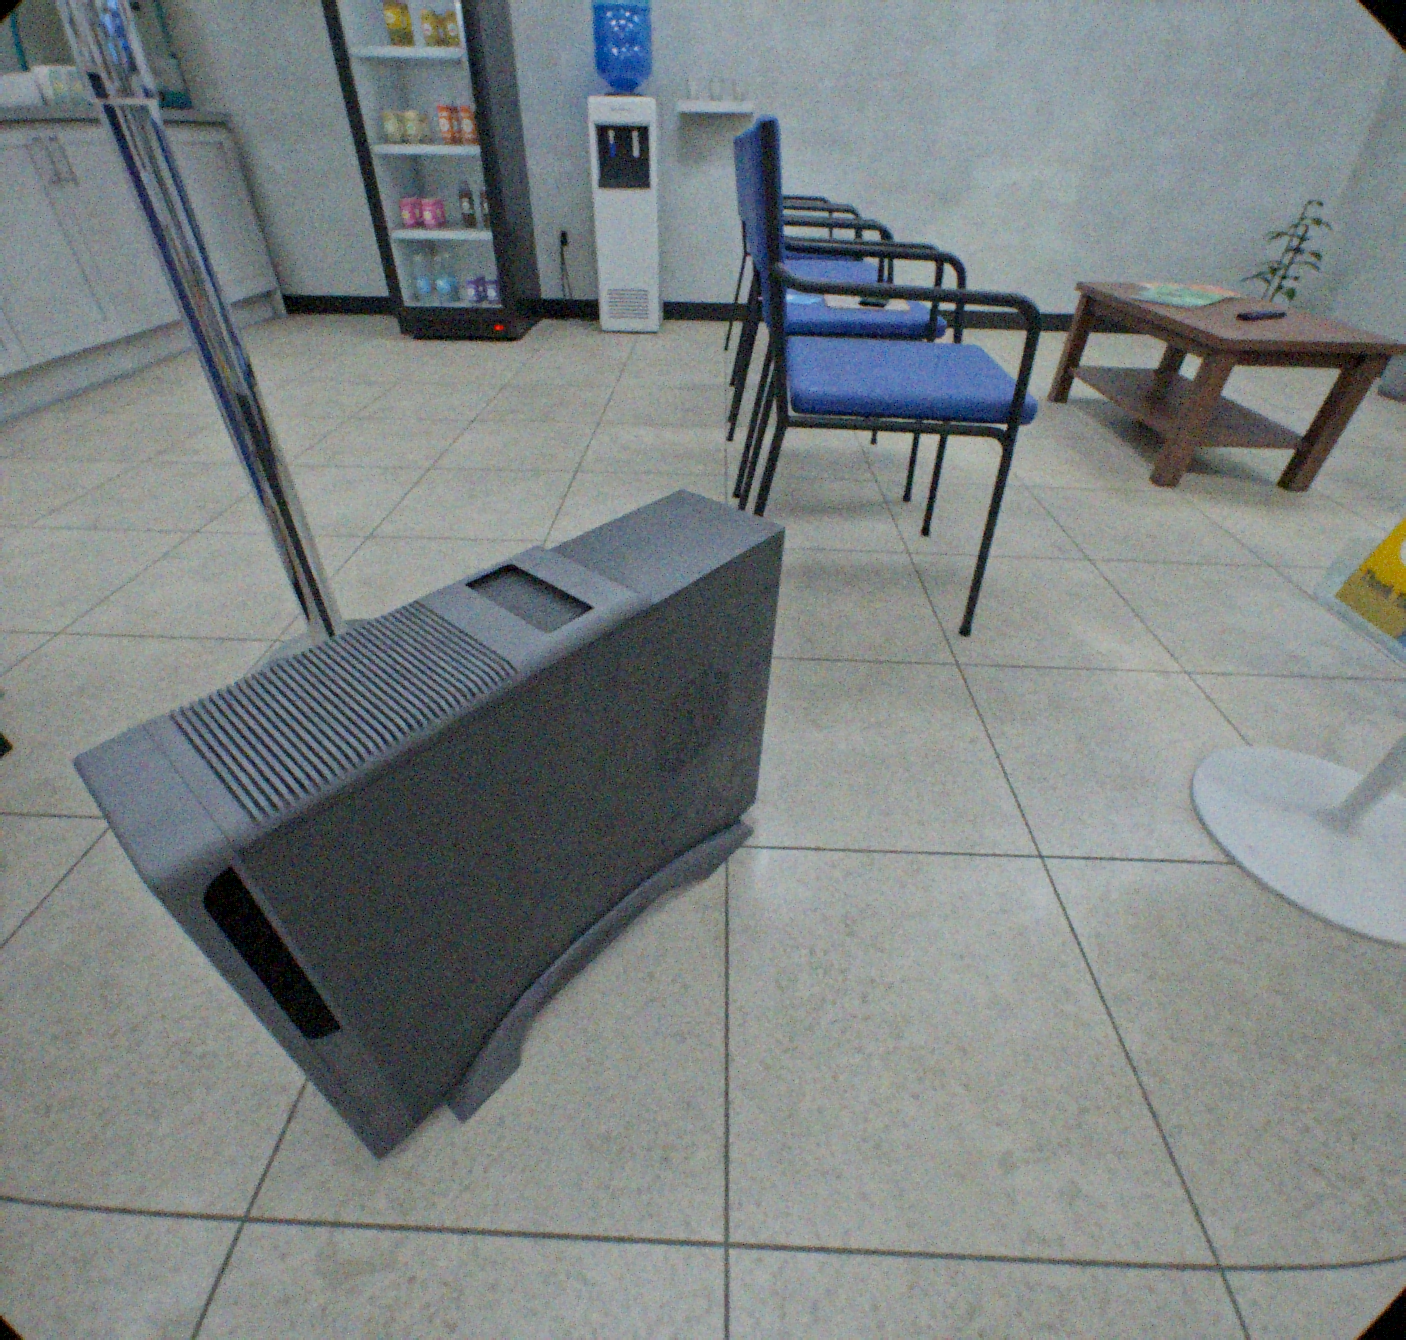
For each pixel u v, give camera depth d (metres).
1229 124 3.227
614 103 2.973
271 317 3.779
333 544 1.686
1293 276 3.313
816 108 3.254
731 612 0.724
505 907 0.630
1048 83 3.164
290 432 2.324
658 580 0.644
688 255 3.660
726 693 0.793
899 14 3.039
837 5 3.029
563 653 0.545
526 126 3.340
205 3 3.097
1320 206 3.195
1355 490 2.066
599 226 3.264
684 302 3.802
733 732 0.852
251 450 0.999
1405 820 1.010
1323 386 3.008
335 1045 0.533
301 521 1.095
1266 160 3.305
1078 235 3.530
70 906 0.886
